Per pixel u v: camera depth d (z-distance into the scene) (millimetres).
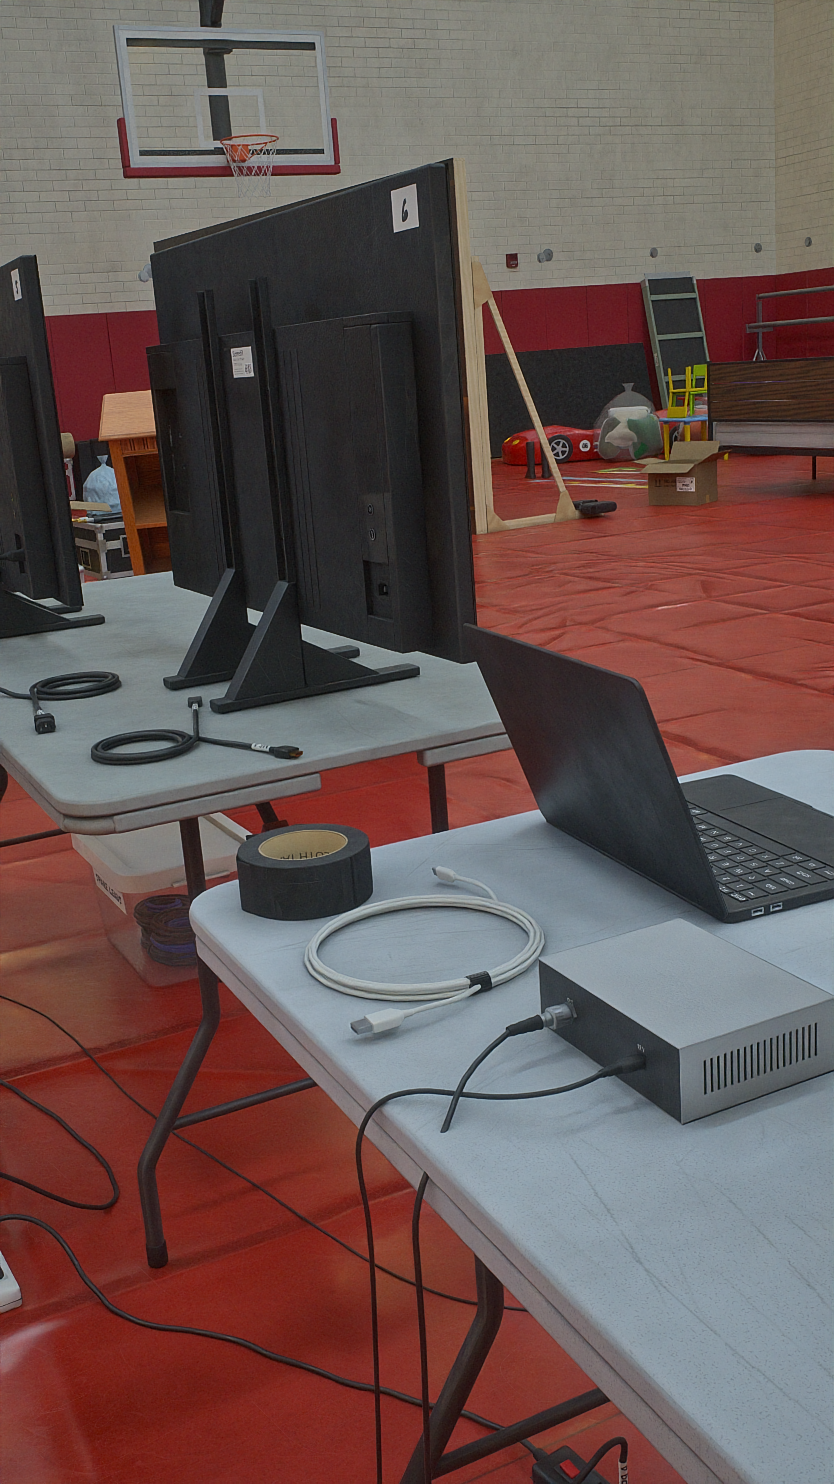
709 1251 719
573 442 15233
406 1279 1884
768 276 18462
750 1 17576
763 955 1057
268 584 2052
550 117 16701
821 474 11973
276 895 1192
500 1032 969
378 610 1767
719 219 18023
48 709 2058
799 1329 658
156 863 2825
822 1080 875
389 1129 881
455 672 2091
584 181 17069
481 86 16242
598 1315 679
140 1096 2428
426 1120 864
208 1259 1964
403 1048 957
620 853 1250
